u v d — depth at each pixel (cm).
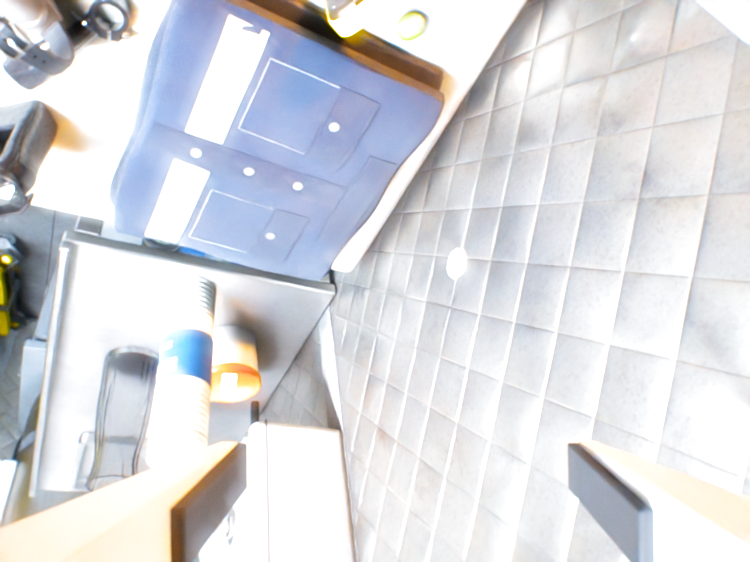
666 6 39.6
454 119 63.7
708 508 6.5
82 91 53.0
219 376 81.6
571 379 40.5
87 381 92.3
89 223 73.1
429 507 52.8
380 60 52.3
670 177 36.5
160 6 48.4
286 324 88.4
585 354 39.8
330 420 77.2
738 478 29.0
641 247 37.4
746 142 32.3
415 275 64.4
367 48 51.6
